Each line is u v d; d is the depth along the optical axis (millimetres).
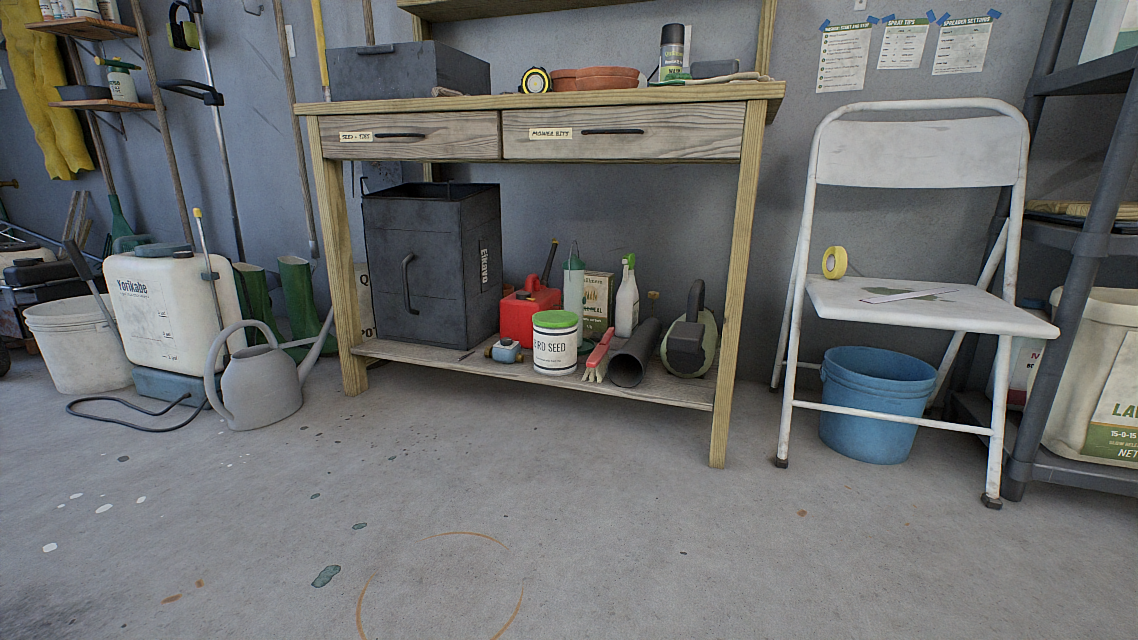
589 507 1080
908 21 1327
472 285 1502
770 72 1465
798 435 1383
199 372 1458
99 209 2696
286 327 2282
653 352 1526
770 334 1672
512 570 910
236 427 1376
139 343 1497
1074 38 1232
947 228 1424
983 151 1166
